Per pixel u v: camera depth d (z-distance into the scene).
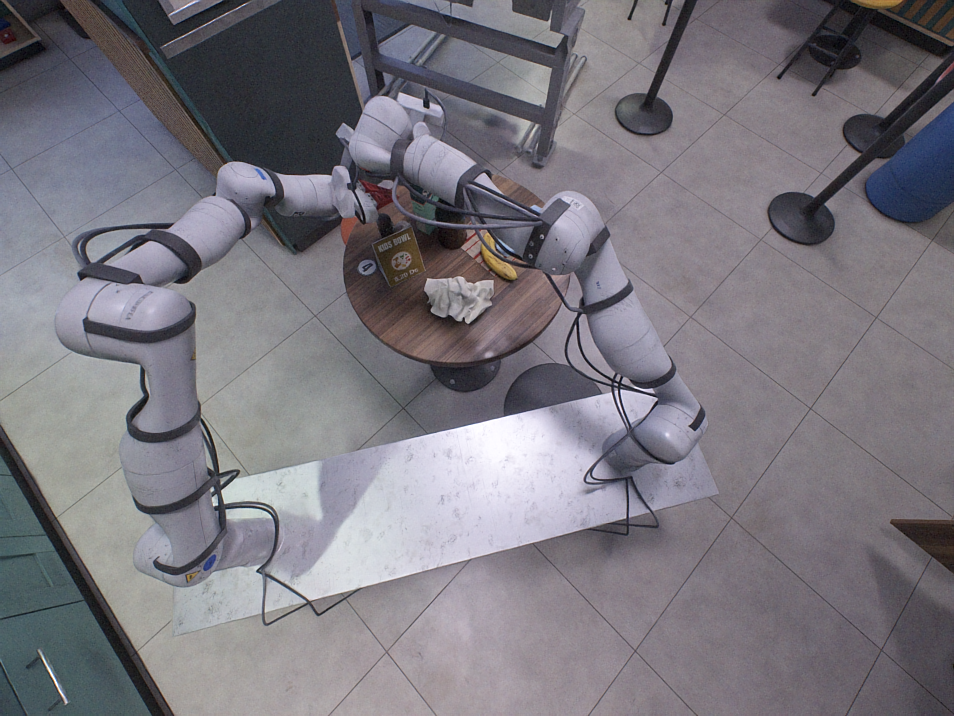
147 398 0.548
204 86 1.201
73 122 2.223
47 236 1.958
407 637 1.391
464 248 1.069
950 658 1.381
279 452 1.606
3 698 0.975
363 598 1.431
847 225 2.018
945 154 1.736
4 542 1.261
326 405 1.675
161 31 1.053
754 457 1.614
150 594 1.430
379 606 1.422
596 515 0.958
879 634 1.404
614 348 0.631
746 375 1.736
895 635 1.404
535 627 1.404
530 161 2.150
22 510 1.395
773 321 1.827
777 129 2.246
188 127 1.459
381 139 0.585
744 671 1.364
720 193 2.084
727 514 1.538
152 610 1.413
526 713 1.319
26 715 0.988
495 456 1.005
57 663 1.126
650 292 1.875
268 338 1.779
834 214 2.042
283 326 1.800
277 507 0.959
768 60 2.446
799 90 2.357
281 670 1.355
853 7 2.581
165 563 0.621
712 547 1.497
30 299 1.837
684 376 1.732
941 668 1.371
